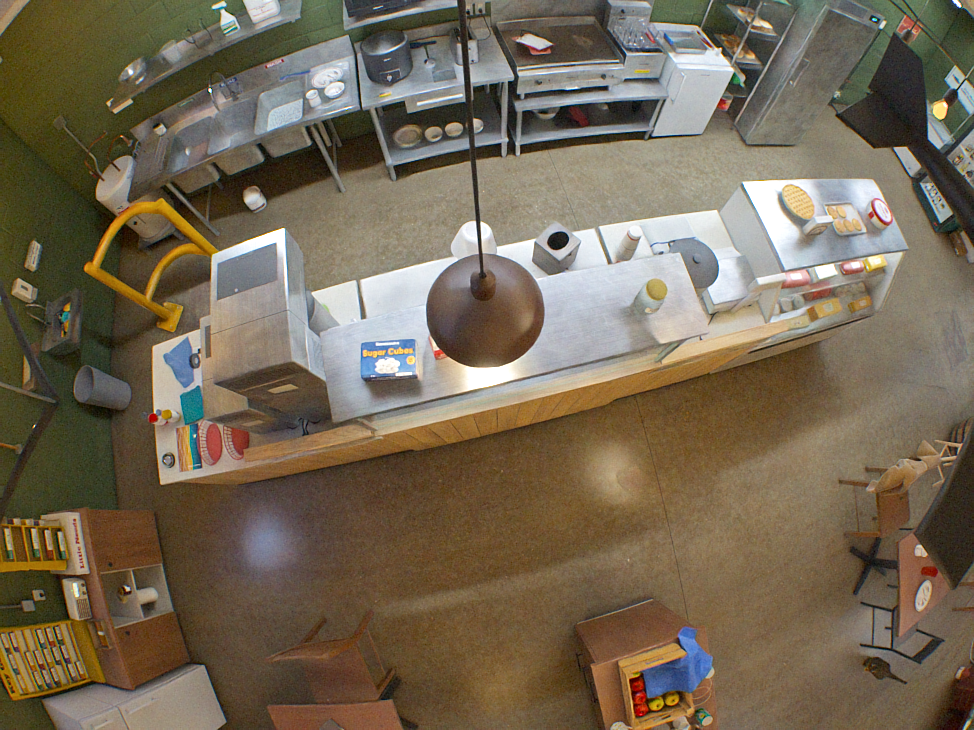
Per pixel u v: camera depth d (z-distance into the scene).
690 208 3.287
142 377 3.009
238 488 2.806
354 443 1.977
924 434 2.793
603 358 1.365
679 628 1.932
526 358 1.366
